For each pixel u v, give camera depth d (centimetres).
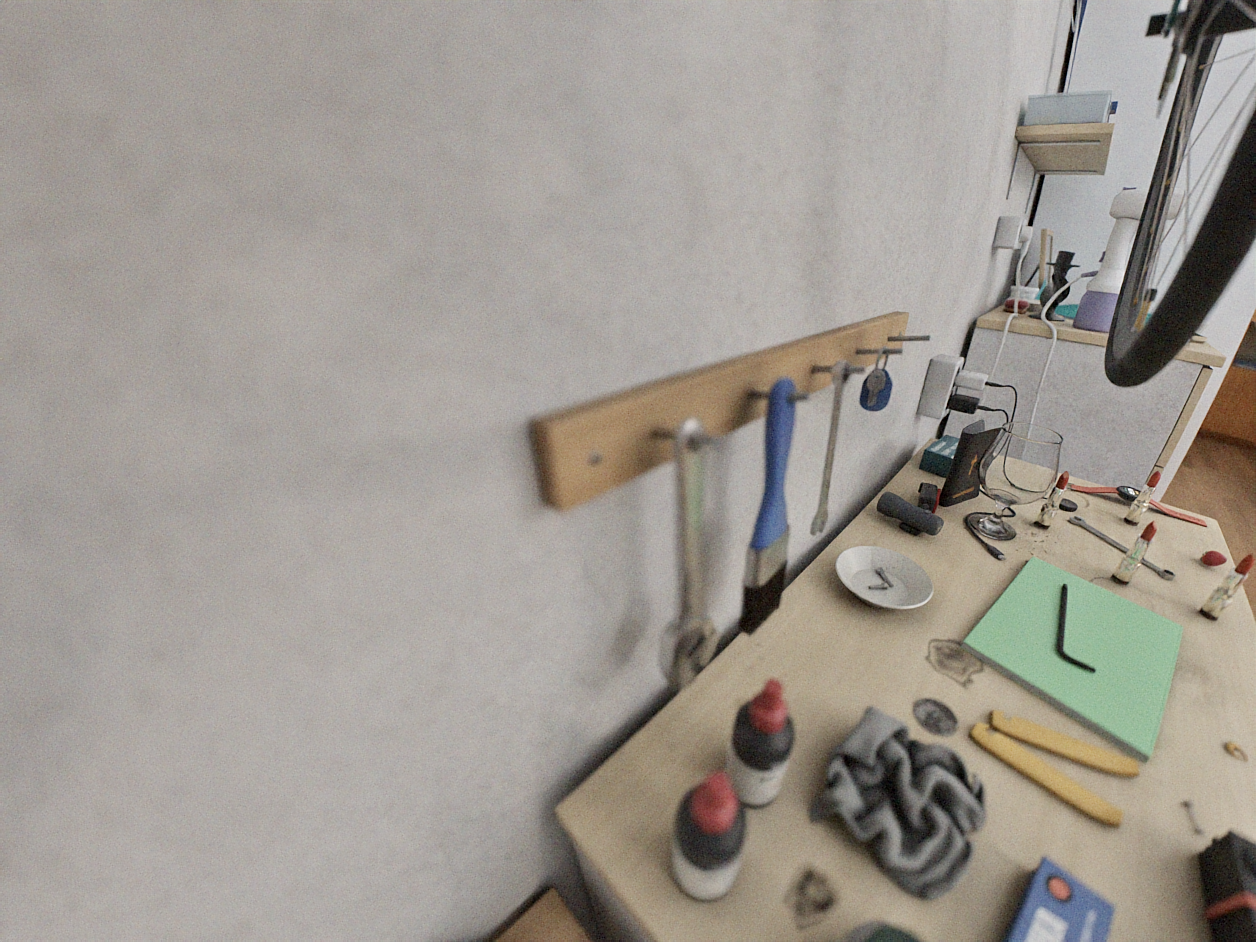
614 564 29.6
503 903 34.8
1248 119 16.4
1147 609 43.2
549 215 18.2
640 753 34.4
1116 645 39.5
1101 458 82.5
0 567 9.7
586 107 17.5
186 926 15.9
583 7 15.9
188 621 13.6
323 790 19.3
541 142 16.8
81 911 12.9
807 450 47.3
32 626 10.5
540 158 17.0
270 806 17.5
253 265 12.0
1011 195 89.6
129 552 11.9
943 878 24.3
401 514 18.0
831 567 54.2
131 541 11.8
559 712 30.9
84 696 11.8
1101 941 19.6
